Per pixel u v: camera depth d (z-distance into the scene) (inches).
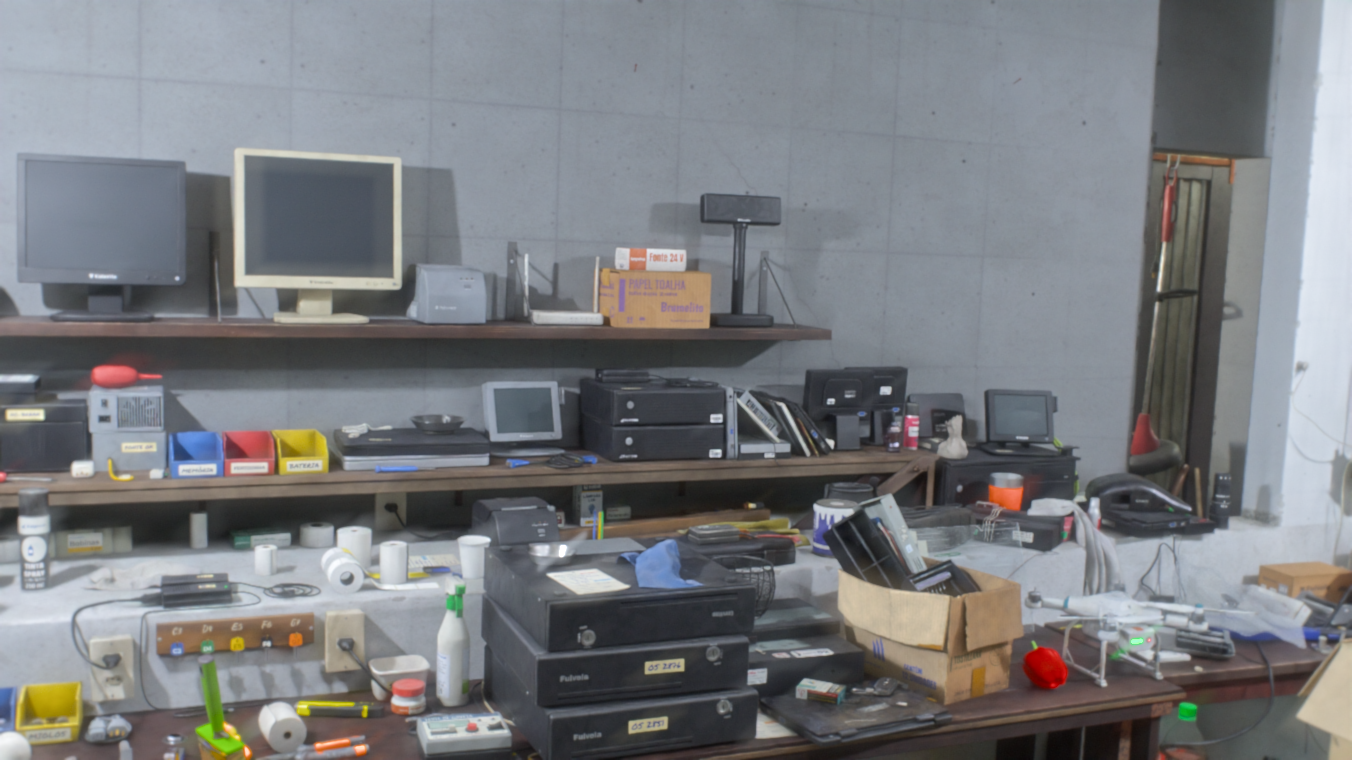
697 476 127.18
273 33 118.00
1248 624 128.25
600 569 98.39
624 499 136.96
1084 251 156.85
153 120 114.91
